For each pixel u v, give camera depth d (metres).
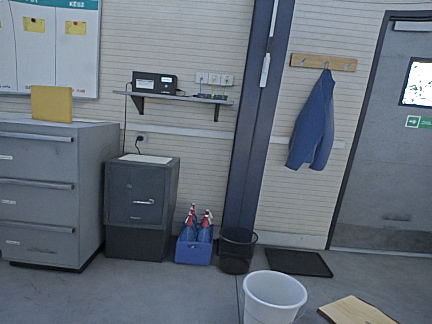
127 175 1.738
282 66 1.738
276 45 1.707
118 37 1.944
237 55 1.951
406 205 2.262
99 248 1.978
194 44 1.941
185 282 1.733
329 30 1.887
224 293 1.662
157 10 1.889
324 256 2.220
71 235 1.599
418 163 2.165
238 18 1.887
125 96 2.052
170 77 1.885
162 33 1.928
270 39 1.647
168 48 1.953
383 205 2.268
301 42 1.915
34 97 1.662
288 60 1.949
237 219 2.031
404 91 2.020
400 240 2.347
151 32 1.929
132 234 1.869
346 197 2.260
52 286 1.574
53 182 1.514
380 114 2.075
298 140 1.973
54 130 1.436
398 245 2.360
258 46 1.712
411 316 1.592
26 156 1.479
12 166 1.497
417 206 2.261
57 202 1.545
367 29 1.876
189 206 2.275
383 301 1.698
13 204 1.559
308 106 1.922
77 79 2.016
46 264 1.659
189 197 2.253
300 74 1.971
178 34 1.927
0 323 1.300
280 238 2.311
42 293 1.507
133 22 1.915
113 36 1.943
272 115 1.821
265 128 1.845
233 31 1.911
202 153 2.149
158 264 1.901
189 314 1.464
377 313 1.547
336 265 2.096
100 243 1.956
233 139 2.111
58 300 1.467
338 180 2.172
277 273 1.491
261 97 1.792
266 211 2.263
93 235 1.815
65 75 2.010
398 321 1.538
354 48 1.913
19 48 1.968
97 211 1.827
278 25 1.676
